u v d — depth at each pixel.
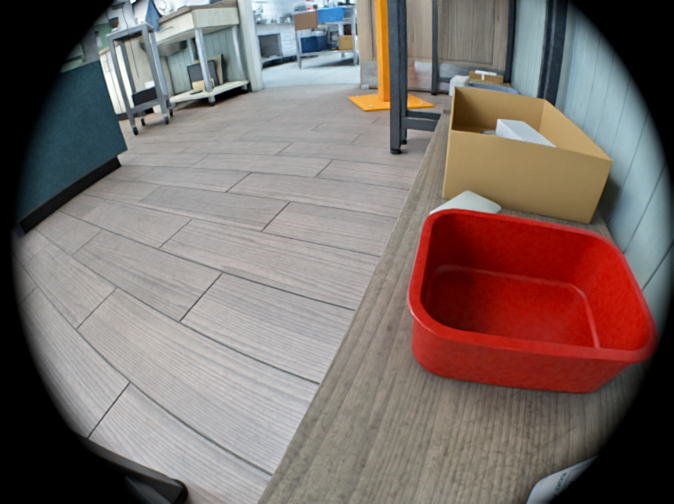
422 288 0.255
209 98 2.197
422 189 0.510
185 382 0.408
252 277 0.596
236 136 1.399
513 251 0.310
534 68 1.066
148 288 0.583
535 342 0.177
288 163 1.043
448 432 0.204
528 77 1.196
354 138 1.207
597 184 0.358
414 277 0.238
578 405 0.195
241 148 1.236
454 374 0.232
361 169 0.958
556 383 0.199
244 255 0.653
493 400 0.219
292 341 0.471
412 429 0.210
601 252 0.256
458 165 0.437
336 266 0.606
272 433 0.348
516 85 1.528
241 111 1.892
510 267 0.323
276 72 4.037
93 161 1.130
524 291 0.307
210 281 0.592
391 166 0.964
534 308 0.286
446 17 1.618
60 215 0.954
